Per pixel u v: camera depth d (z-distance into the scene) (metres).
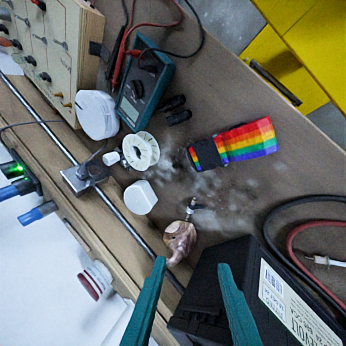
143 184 0.409
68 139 0.546
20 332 0.361
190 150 0.278
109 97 0.364
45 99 0.552
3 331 0.351
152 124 0.341
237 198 0.297
